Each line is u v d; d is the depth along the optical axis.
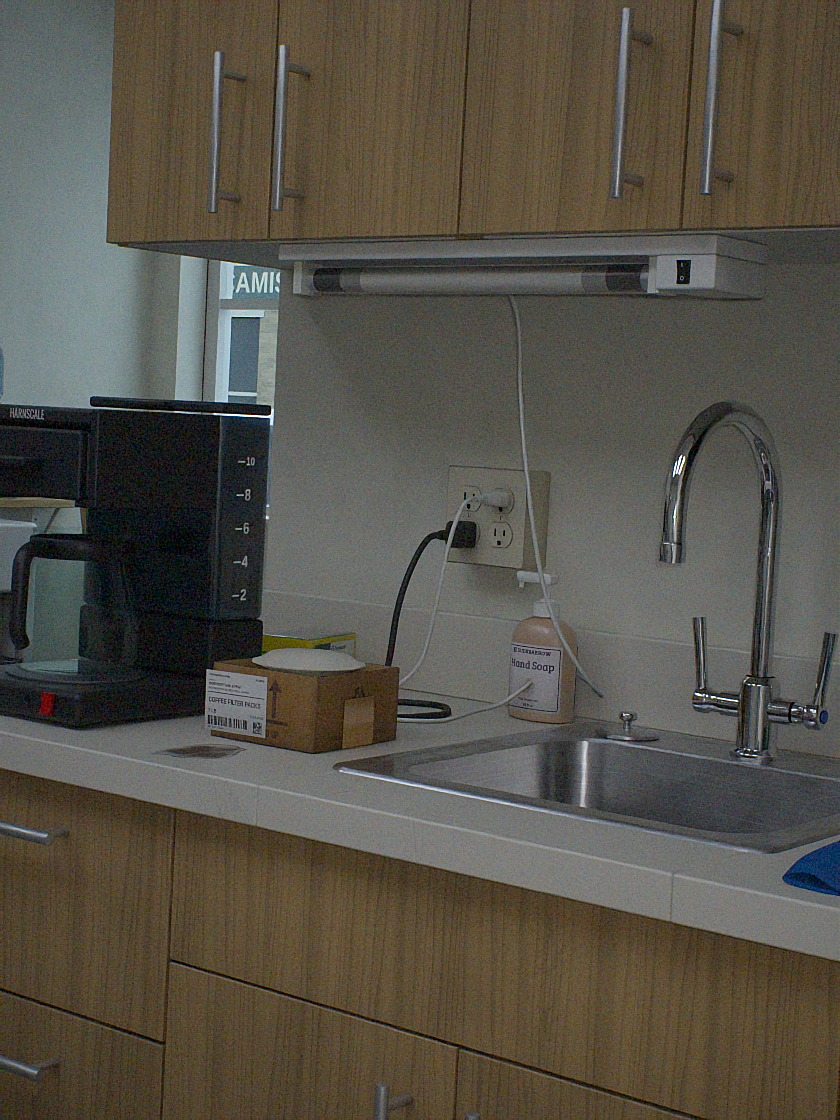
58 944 1.905
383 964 1.650
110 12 4.982
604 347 2.184
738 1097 1.442
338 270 2.079
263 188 2.078
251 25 2.083
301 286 2.102
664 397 2.138
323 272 2.089
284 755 1.849
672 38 1.764
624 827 1.592
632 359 2.162
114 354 5.089
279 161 2.007
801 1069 1.410
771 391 2.057
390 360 2.376
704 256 1.775
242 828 1.748
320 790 1.685
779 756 1.959
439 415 2.331
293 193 2.027
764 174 1.710
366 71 1.986
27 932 1.933
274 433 2.497
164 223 2.172
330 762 1.824
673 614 2.137
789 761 1.954
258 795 1.695
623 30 1.745
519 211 1.873
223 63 2.059
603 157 1.813
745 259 1.814
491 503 2.193
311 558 2.463
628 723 2.057
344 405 2.423
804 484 2.036
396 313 2.368
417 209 1.950
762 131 1.711
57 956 1.906
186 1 2.142
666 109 1.770
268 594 2.483
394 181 1.967
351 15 1.997
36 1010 1.927
